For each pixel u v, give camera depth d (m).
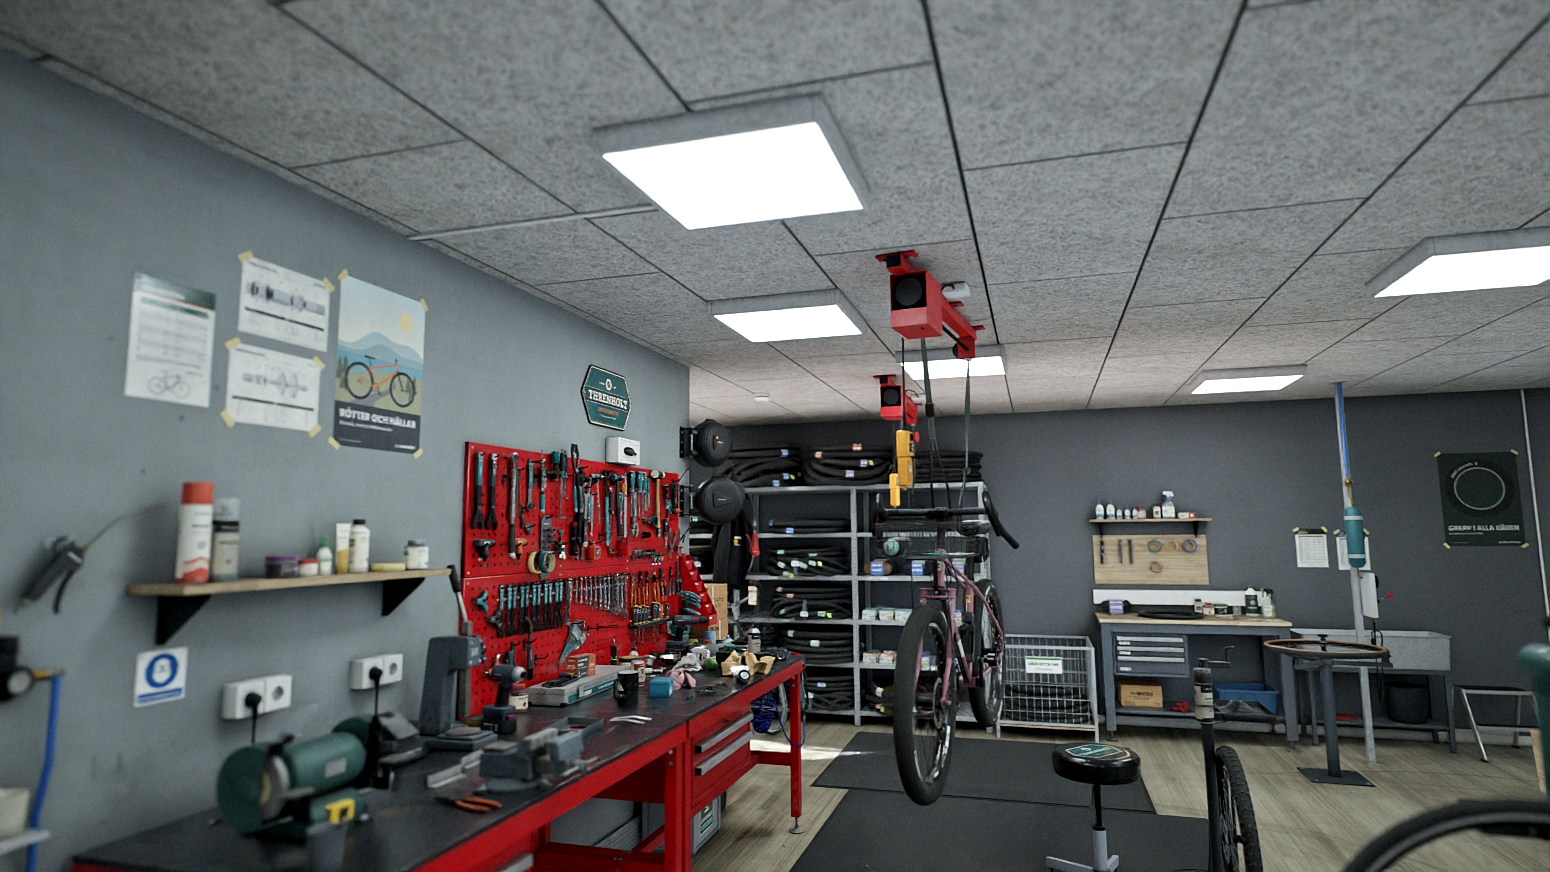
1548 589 6.238
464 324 3.206
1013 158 2.363
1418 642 6.116
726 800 5.072
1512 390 6.438
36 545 1.807
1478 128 2.212
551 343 3.783
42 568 1.816
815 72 1.912
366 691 2.665
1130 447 7.175
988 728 6.688
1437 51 1.851
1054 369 5.479
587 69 1.891
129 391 2.005
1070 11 1.696
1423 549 6.489
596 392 4.136
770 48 1.815
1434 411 6.569
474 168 2.396
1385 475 6.616
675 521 4.946
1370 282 3.546
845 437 7.902
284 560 2.247
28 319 1.812
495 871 2.091
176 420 2.114
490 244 3.024
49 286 1.853
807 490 7.358
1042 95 2.022
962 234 2.966
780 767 5.772
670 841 3.033
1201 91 2.011
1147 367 5.439
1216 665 3.585
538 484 3.603
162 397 2.081
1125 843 4.303
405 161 2.348
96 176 1.957
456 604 3.092
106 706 1.928
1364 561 5.809
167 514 2.081
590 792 2.448
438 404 3.046
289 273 2.455
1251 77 1.950
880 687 7.555
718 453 5.200
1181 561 6.950
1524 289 3.723
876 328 4.328
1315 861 4.069
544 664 3.587
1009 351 4.914
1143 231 2.953
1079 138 2.246
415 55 1.830
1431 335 4.602
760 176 2.307
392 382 2.831
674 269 3.330
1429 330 4.485
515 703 3.225
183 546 2.011
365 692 2.661
